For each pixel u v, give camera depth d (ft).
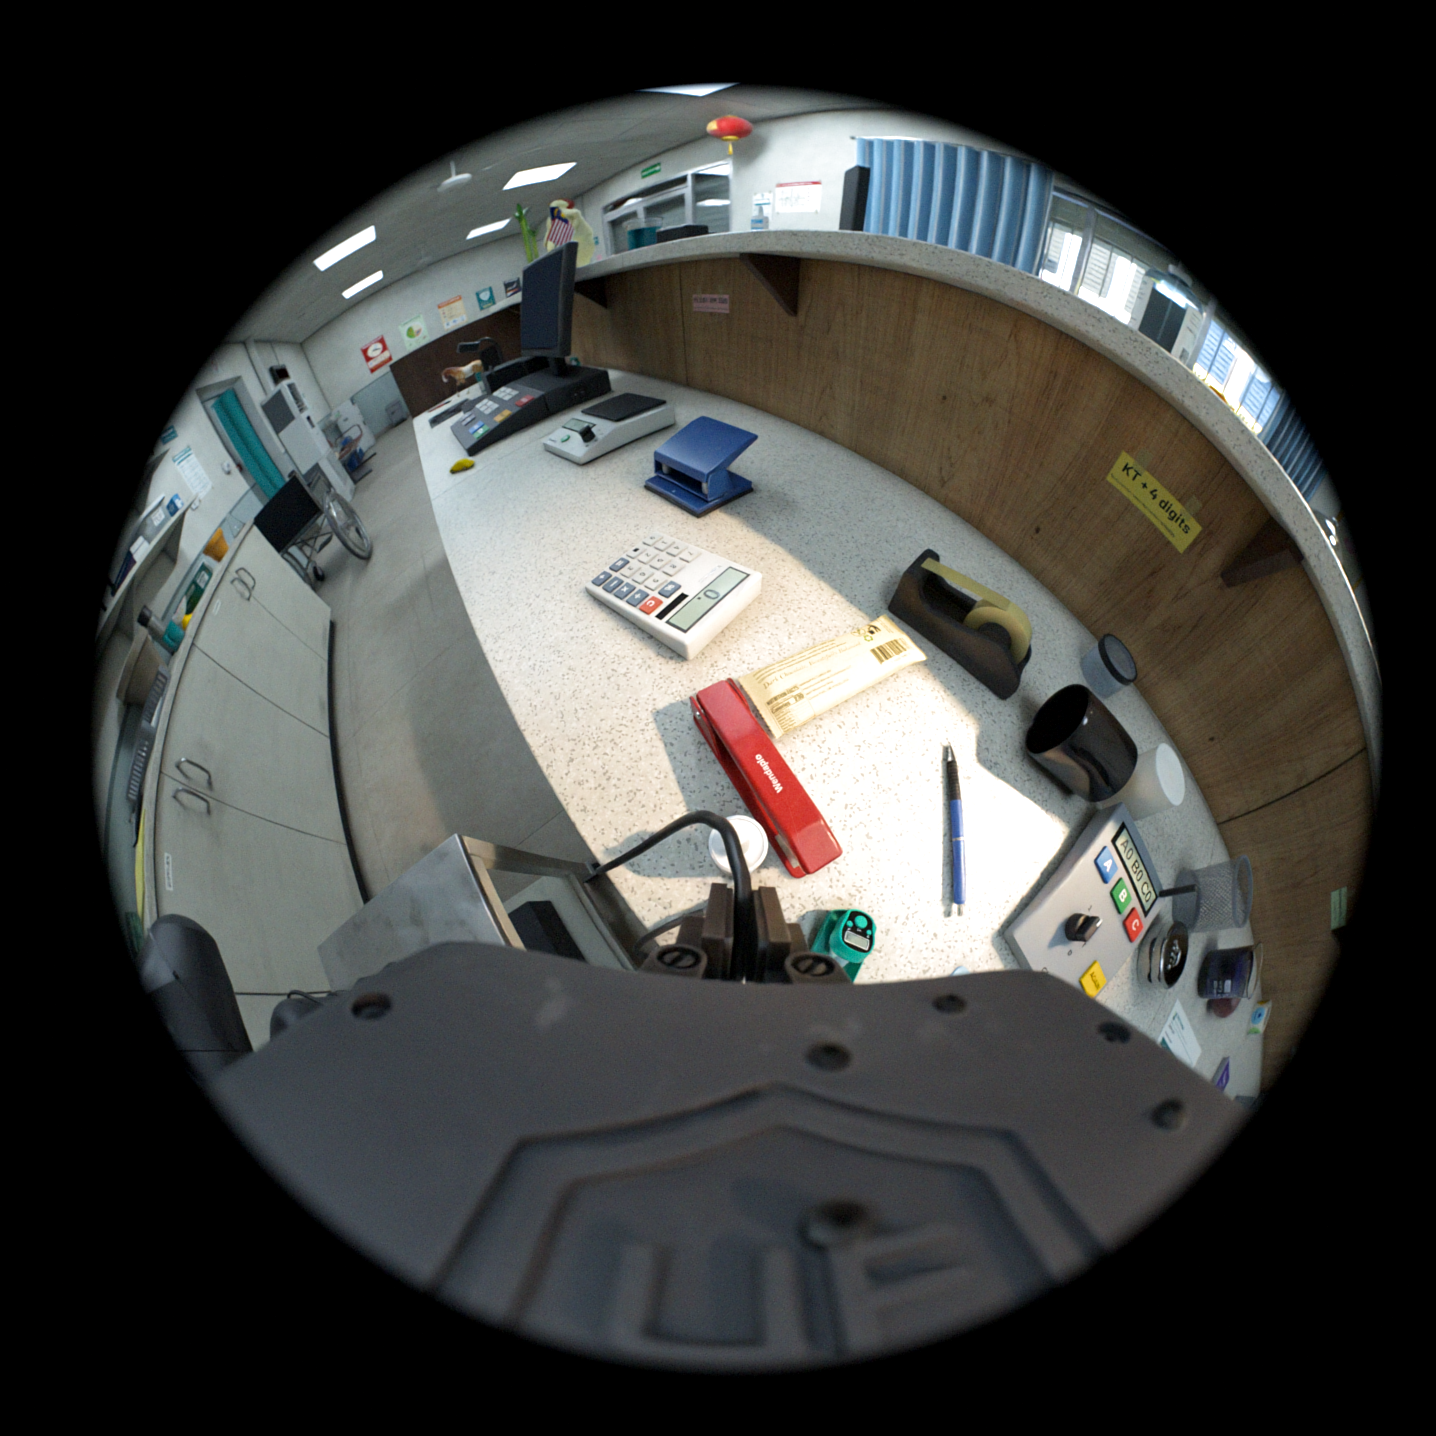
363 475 7.671
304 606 3.417
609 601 1.097
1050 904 0.704
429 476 1.753
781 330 1.268
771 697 0.957
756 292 1.126
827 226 2.908
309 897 1.816
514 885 3.002
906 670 1.054
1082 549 0.996
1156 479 0.548
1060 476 0.886
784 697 0.951
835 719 0.991
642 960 2.794
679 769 0.937
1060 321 0.323
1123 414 0.500
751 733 0.802
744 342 1.472
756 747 0.786
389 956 1.084
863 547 1.268
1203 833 0.782
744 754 0.780
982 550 1.308
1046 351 0.557
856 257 0.537
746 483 1.348
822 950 0.761
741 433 1.198
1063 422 0.722
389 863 2.979
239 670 1.723
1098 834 0.739
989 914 0.776
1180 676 0.829
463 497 1.537
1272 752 0.434
